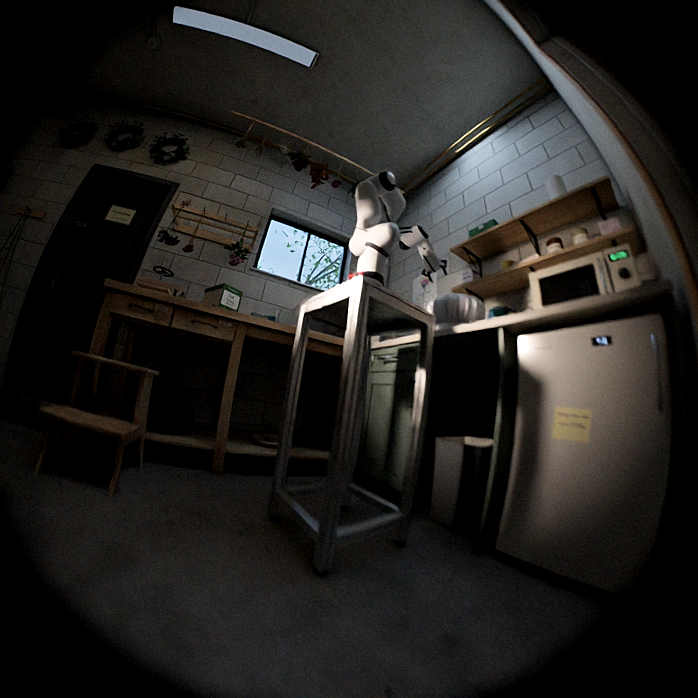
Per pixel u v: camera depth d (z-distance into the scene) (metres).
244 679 0.184
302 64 1.296
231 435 1.527
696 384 0.264
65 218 1.202
